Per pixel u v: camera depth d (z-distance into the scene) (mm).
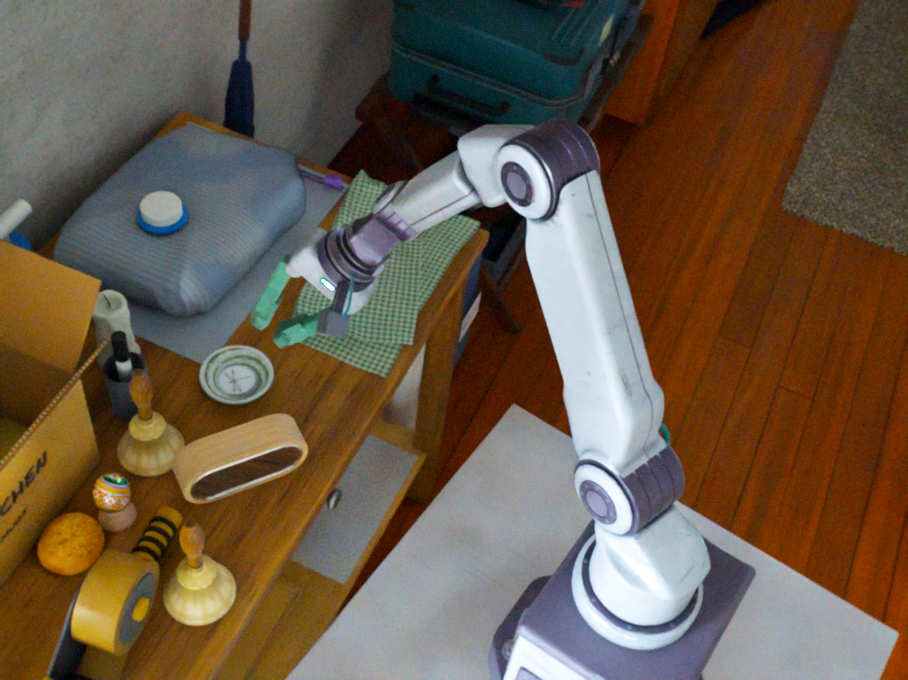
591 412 957
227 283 1537
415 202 1019
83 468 1361
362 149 2742
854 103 3261
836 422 2506
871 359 2637
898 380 2604
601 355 915
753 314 2691
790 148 3107
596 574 1045
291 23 2150
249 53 2037
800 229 2900
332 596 1921
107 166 1742
